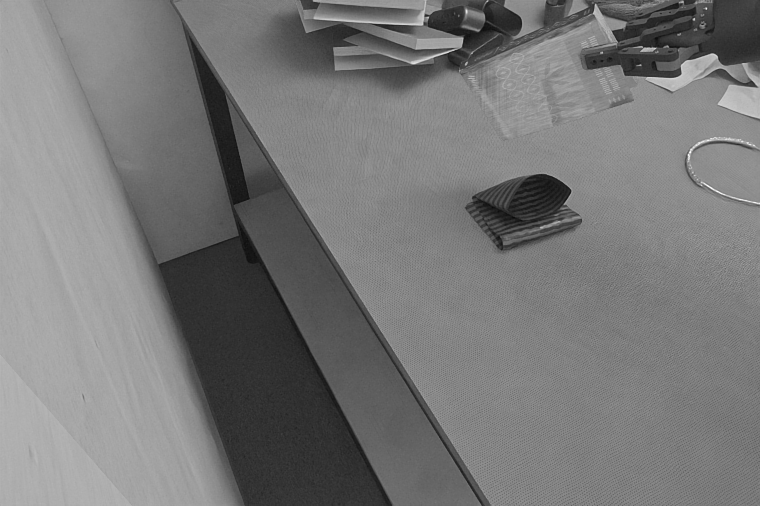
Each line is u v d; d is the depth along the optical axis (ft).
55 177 1.446
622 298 2.409
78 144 2.376
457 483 3.704
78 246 1.387
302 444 4.705
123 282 2.053
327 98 3.270
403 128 3.100
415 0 3.041
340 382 4.149
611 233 2.628
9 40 1.573
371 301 2.417
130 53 4.388
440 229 2.656
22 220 0.937
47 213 1.166
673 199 2.754
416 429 3.928
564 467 1.984
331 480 4.525
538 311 2.375
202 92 4.483
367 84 3.346
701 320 2.339
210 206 5.654
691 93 3.255
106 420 0.979
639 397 2.138
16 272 0.790
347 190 2.819
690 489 1.934
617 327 2.324
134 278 2.549
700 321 2.336
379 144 3.024
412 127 3.105
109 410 1.032
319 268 4.785
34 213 1.046
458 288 2.452
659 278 2.470
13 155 1.059
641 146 2.987
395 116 3.164
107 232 2.170
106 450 0.901
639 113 3.152
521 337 2.301
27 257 0.879
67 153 1.885
